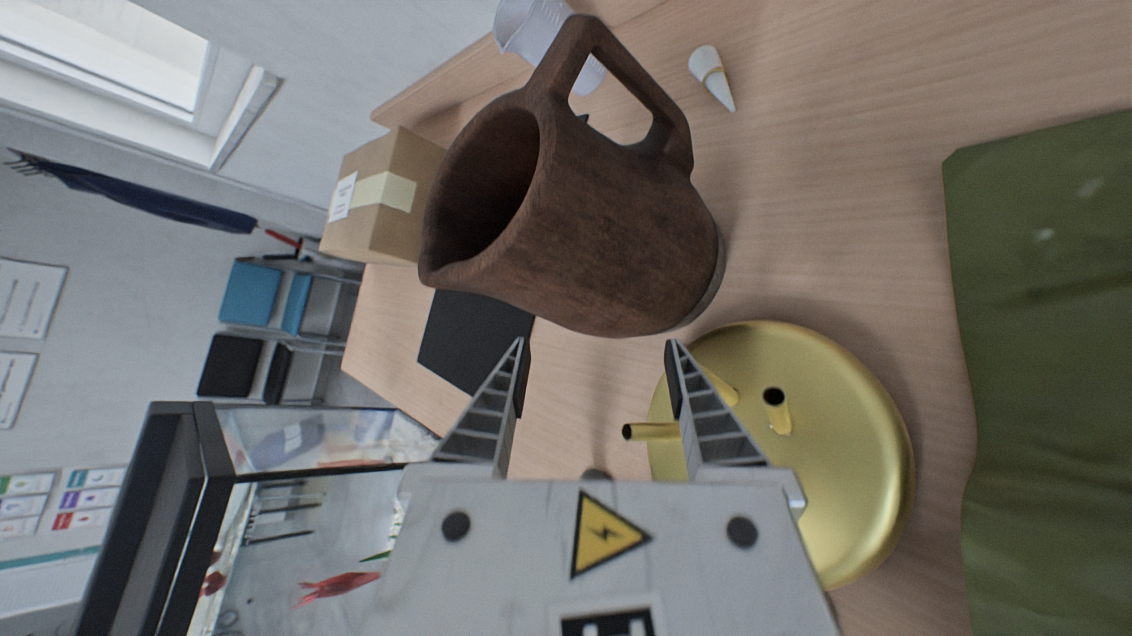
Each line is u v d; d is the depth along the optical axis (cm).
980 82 22.6
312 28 59.0
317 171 133.6
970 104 22.6
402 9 51.2
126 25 143.7
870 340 23.5
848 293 24.7
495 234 28.0
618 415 34.3
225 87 112.3
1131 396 16.1
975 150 20.9
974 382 20.0
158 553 43.4
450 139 67.6
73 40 136.9
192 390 303.4
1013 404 18.6
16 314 250.5
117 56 142.9
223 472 43.9
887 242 23.8
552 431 39.0
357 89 73.7
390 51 60.3
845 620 21.9
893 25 26.0
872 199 24.8
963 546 17.1
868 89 26.2
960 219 21.0
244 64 97.4
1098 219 18.5
